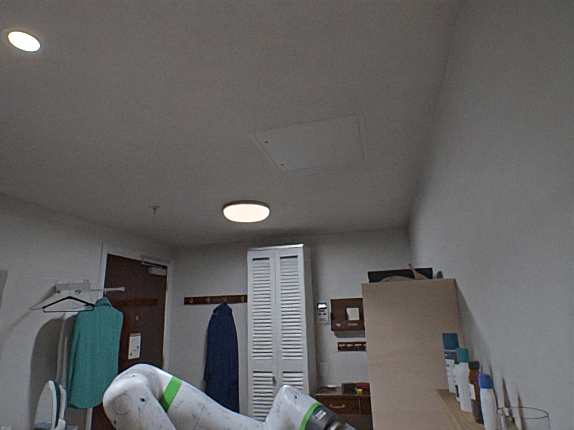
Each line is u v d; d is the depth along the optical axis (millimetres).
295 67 1156
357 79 1226
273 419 1048
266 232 3448
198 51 1070
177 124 1473
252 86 1245
